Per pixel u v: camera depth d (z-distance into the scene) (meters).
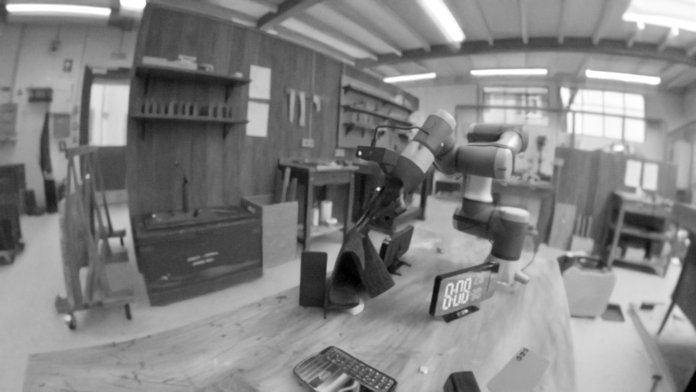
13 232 1.052
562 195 2.151
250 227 1.662
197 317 1.219
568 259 1.086
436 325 0.395
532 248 2.225
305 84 2.463
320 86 2.608
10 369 0.330
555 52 2.529
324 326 0.410
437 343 0.345
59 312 0.736
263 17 3.198
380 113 3.182
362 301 0.465
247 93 2.033
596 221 1.772
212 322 0.386
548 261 0.590
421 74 4.683
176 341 0.317
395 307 0.468
